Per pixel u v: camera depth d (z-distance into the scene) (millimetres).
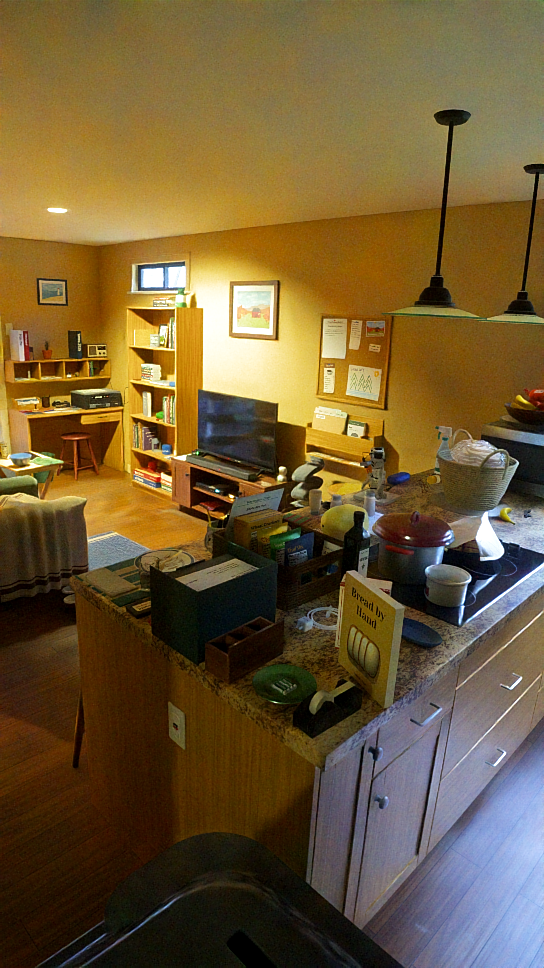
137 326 5550
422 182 2815
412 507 2675
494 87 1611
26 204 3766
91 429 6619
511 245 3159
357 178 2808
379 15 1252
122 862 1848
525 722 2286
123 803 1871
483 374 3412
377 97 1749
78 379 6111
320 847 1253
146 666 1580
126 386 6225
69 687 2737
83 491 5732
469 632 1601
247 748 1308
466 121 1864
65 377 6006
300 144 2287
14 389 5884
